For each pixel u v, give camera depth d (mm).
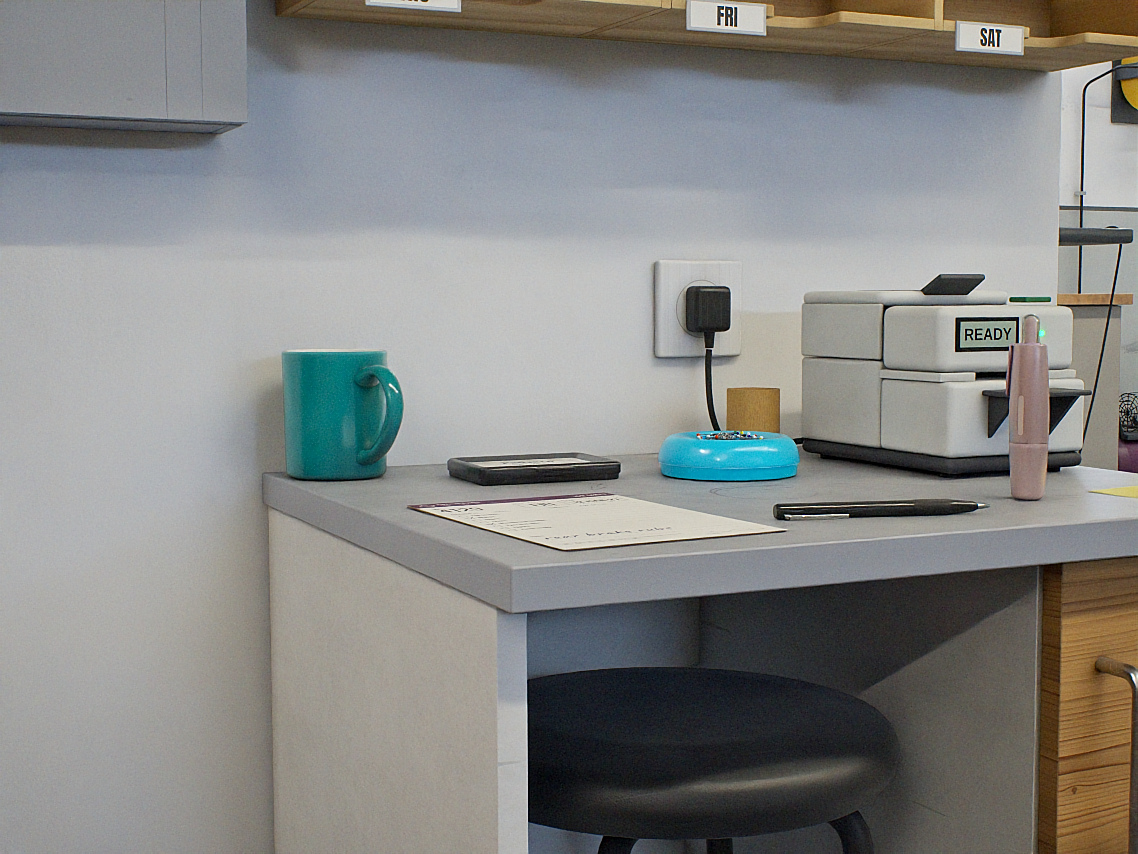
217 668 1273
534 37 1349
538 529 949
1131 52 1452
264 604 1285
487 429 1356
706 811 952
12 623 1205
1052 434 1242
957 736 1106
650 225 1407
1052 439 1242
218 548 1266
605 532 936
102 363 1219
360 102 1289
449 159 1324
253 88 1252
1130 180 6775
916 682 1145
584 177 1377
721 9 1239
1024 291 1587
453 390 1340
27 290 1192
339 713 1121
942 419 1207
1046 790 1031
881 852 1191
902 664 1159
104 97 1127
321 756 1165
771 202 1458
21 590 1206
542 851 1406
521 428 1369
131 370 1228
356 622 1078
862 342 1294
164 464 1244
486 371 1352
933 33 1343
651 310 1414
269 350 1272
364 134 1292
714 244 1436
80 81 1119
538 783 979
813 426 1362
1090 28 1517
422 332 1325
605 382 1400
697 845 1441
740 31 1247
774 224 1461
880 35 1353
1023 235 1582
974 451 1211
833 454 1339
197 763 1272
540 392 1374
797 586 901
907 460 1247
